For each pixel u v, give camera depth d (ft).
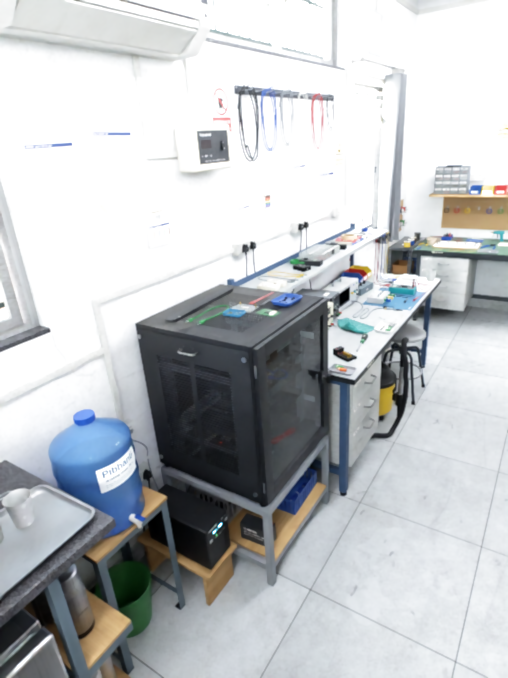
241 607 6.404
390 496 8.178
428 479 8.515
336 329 8.992
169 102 6.278
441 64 14.415
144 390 6.779
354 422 7.825
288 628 6.087
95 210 5.559
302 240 10.253
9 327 5.207
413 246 15.328
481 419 10.152
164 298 6.820
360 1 10.766
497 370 12.136
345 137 11.241
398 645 5.796
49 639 3.826
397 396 10.106
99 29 4.732
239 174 7.884
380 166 14.247
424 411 10.582
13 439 5.140
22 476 4.735
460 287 14.429
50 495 4.414
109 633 4.588
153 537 6.713
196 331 5.763
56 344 5.405
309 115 9.603
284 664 5.672
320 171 10.440
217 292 7.067
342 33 10.407
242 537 6.978
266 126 8.336
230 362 5.458
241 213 8.114
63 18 4.354
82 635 4.535
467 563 6.823
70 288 5.442
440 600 6.314
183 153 6.447
